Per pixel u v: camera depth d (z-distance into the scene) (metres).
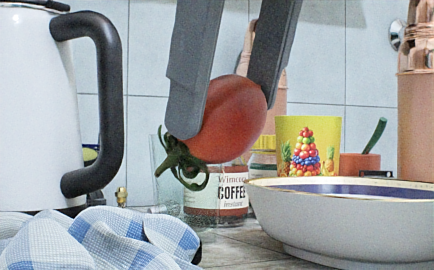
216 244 0.609
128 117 0.905
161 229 0.358
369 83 1.144
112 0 0.889
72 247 0.321
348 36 1.117
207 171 0.416
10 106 0.560
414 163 0.662
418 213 0.436
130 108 0.906
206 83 0.380
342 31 1.109
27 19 0.575
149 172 0.923
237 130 0.409
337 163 0.708
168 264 0.318
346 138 1.117
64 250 0.317
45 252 0.312
